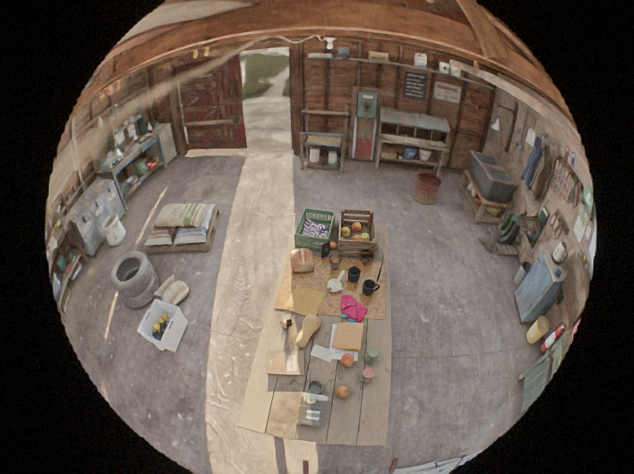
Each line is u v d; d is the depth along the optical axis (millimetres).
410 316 2491
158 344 1973
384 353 1451
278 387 1286
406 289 2747
